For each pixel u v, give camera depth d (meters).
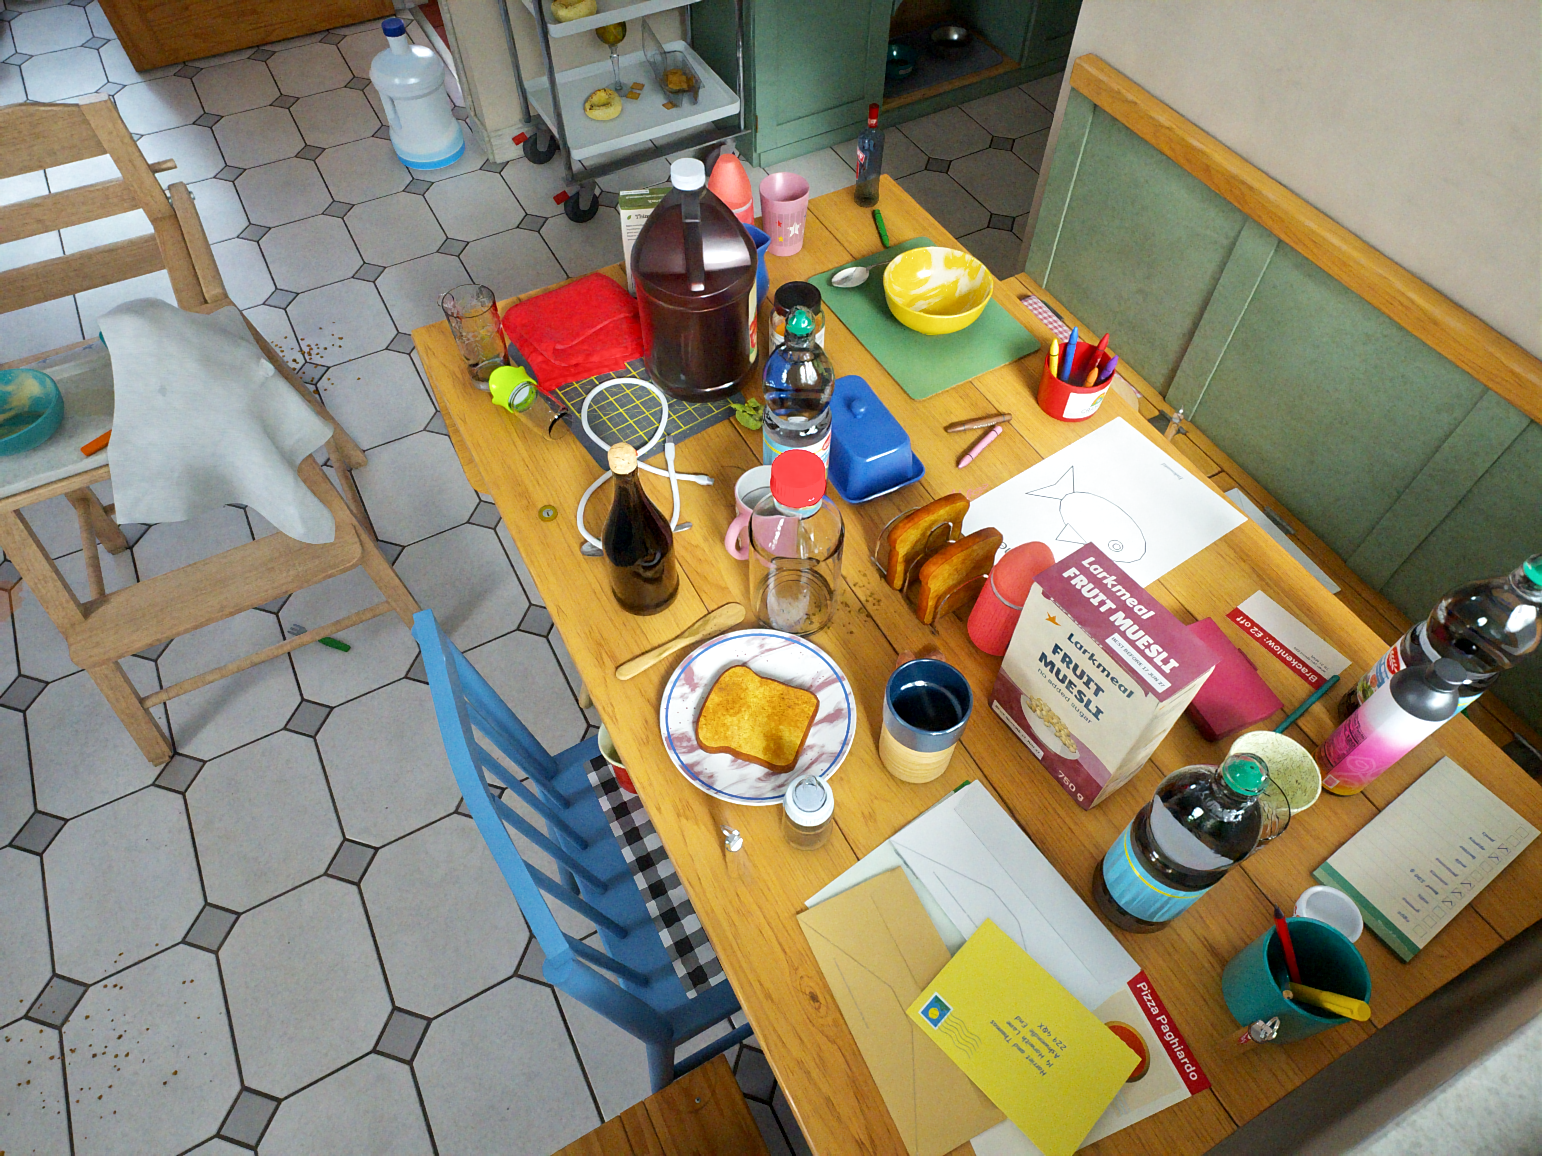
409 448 2.289
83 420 1.273
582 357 1.330
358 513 1.906
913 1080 0.846
